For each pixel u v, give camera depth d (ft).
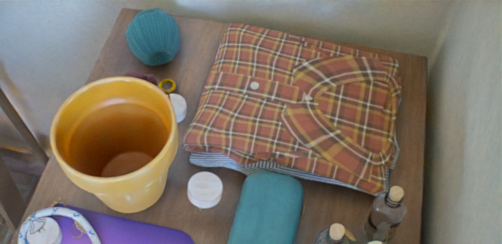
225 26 2.907
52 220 2.206
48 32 3.474
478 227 1.745
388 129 2.433
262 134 2.346
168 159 2.017
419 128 2.547
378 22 2.837
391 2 2.713
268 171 2.209
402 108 2.612
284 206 2.109
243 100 2.444
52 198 2.327
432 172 2.554
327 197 2.342
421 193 2.357
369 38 2.941
